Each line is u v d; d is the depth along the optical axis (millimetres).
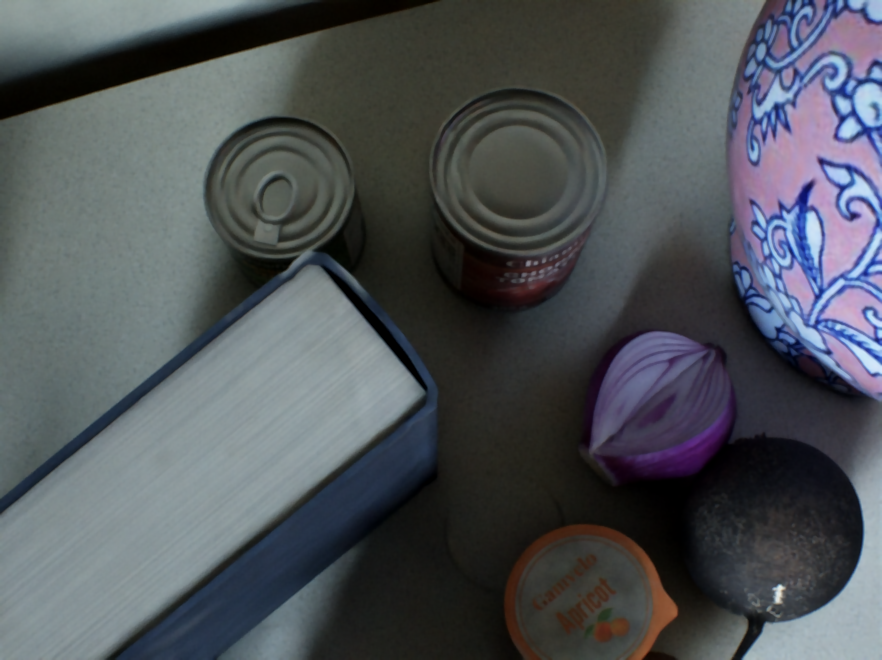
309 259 331
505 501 565
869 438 572
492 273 512
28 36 599
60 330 582
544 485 567
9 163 601
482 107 494
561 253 493
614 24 618
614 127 605
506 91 493
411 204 596
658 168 601
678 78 611
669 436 515
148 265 589
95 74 663
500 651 550
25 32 594
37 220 594
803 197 394
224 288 587
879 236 373
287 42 615
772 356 580
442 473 568
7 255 590
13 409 574
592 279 588
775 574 481
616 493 566
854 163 374
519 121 493
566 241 478
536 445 571
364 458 320
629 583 491
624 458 517
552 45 615
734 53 615
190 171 600
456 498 565
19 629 313
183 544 318
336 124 605
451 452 570
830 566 483
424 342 581
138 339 581
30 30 593
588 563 493
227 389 327
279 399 326
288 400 326
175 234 593
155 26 630
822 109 382
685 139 604
